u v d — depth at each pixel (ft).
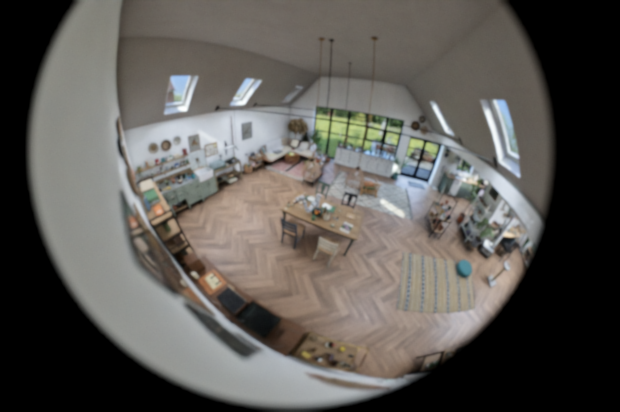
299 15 4.783
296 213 10.384
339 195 16.443
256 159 20.703
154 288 0.775
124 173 3.132
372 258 8.576
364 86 19.820
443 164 15.858
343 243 10.245
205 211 12.525
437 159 16.915
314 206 11.178
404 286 5.704
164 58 6.032
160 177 10.935
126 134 7.586
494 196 5.254
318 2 3.674
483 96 3.015
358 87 20.338
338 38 6.865
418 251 8.124
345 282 7.057
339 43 7.617
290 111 27.710
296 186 17.998
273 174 20.451
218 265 7.732
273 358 1.203
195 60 7.877
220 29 5.736
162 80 7.217
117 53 3.290
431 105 11.465
